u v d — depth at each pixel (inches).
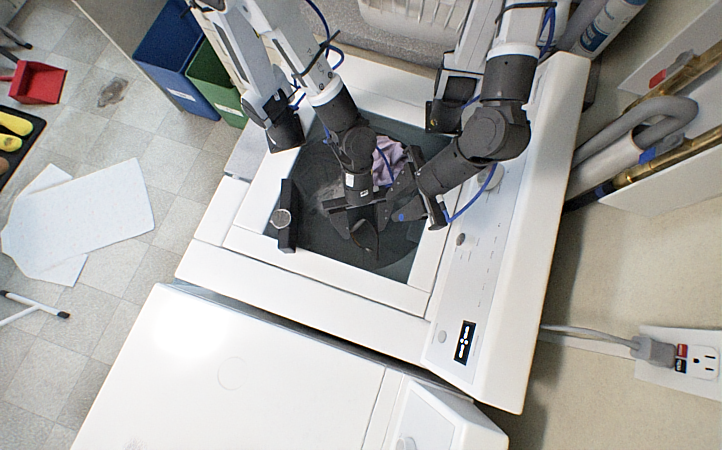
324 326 23.89
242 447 21.81
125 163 65.50
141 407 22.36
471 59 20.77
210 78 58.90
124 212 62.87
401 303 24.27
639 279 17.70
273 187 26.55
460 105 24.30
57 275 59.58
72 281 59.36
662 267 16.52
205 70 57.08
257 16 12.58
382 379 23.16
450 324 21.57
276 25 12.92
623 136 18.93
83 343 56.90
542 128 21.08
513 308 18.05
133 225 62.19
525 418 23.68
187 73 53.37
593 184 22.79
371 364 23.27
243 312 25.30
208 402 22.49
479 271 20.94
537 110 22.11
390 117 28.47
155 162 66.00
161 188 64.56
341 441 21.97
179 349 23.36
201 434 21.98
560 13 25.36
